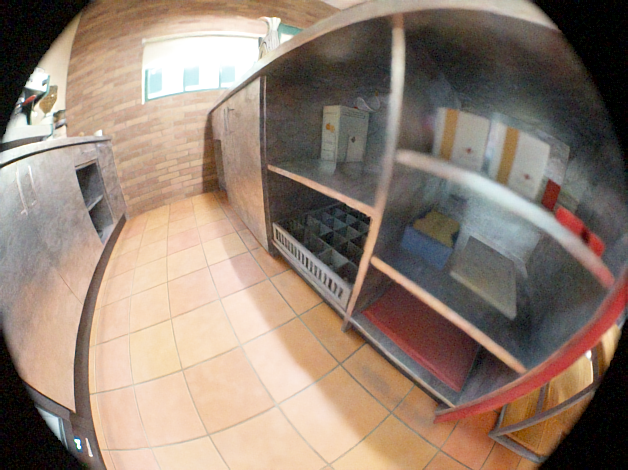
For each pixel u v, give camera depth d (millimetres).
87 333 324
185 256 920
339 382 459
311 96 640
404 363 403
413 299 596
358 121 712
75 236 397
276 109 593
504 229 436
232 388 412
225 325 608
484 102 301
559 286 130
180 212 1397
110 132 794
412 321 517
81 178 581
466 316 253
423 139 322
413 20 108
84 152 428
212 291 740
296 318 668
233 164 1025
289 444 280
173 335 523
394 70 200
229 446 243
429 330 480
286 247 810
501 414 175
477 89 247
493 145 380
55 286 191
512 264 359
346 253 797
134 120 920
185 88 1118
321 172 596
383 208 338
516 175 187
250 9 820
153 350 441
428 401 356
